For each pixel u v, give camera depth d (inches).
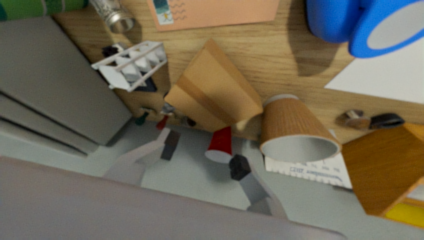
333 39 4.38
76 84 9.80
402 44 3.49
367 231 9.39
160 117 15.94
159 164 13.47
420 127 7.53
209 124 10.49
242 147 14.82
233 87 6.72
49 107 8.52
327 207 10.49
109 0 5.59
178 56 8.12
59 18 8.04
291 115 6.50
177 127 17.30
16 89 7.04
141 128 17.28
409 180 7.03
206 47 5.49
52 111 8.71
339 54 5.89
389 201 7.65
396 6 3.00
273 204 2.68
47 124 8.59
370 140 9.16
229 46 6.83
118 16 5.82
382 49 3.68
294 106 7.03
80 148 11.06
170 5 5.90
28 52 7.21
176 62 8.54
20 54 6.95
